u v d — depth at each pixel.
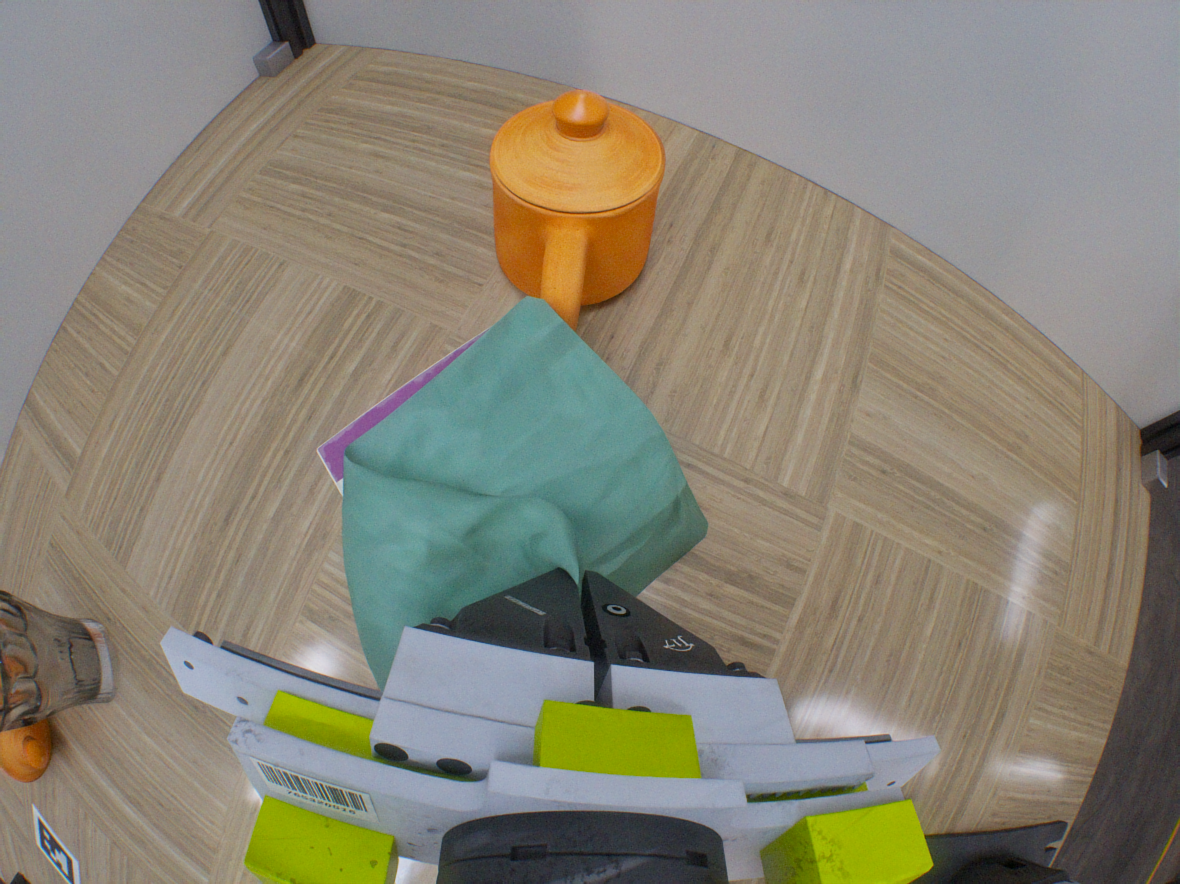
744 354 0.299
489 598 0.139
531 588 0.153
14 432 0.246
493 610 0.132
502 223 0.248
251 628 0.237
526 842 0.069
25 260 0.208
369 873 0.074
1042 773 0.230
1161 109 0.106
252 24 0.306
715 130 0.344
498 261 0.306
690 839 0.073
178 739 0.210
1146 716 0.893
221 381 0.274
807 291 0.316
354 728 0.090
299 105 0.345
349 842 0.079
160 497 0.250
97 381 0.266
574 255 0.219
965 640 0.259
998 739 0.239
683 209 0.326
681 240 0.319
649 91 0.335
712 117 0.334
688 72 0.305
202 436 0.263
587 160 0.213
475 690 0.099
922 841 0.073
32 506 0.234
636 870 0.064
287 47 0.346
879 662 0.254
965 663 0.255
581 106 0.196
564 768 0.077
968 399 0.305
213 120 0.342
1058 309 0.299
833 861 0.071
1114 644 0.259
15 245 0.190
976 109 0.216
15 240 0.188
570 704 0.090
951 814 0.224
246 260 0.298
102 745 0.195
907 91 0.236
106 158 0.247
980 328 0.323
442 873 0.071
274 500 0.257
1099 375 0.316
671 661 0.124
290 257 0.300
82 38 0.143
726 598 0.260
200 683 0.093
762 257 0.320
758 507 0.274
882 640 0.257
